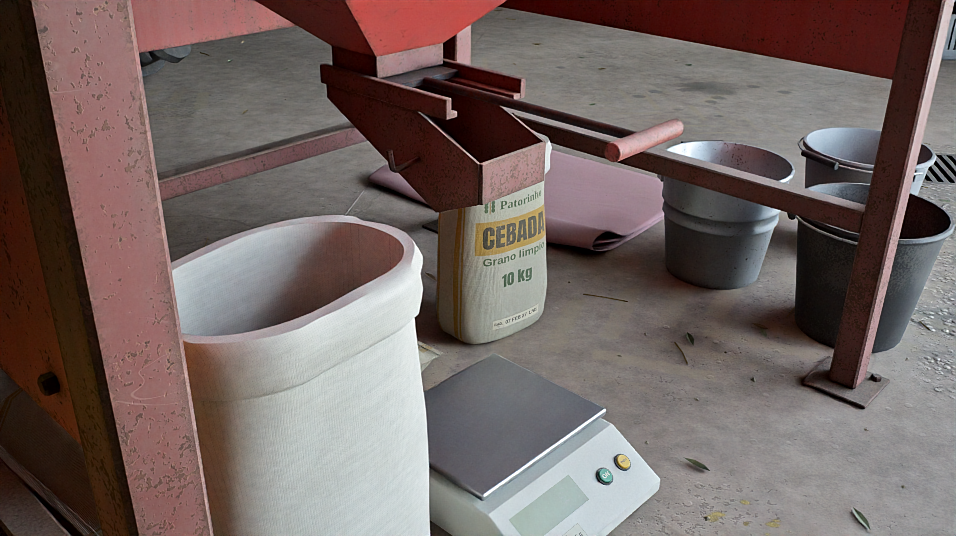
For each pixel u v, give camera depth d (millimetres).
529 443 1295
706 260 1950
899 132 1418
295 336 768
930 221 1763
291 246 979
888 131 1429
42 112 412
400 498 970
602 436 1359
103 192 443
